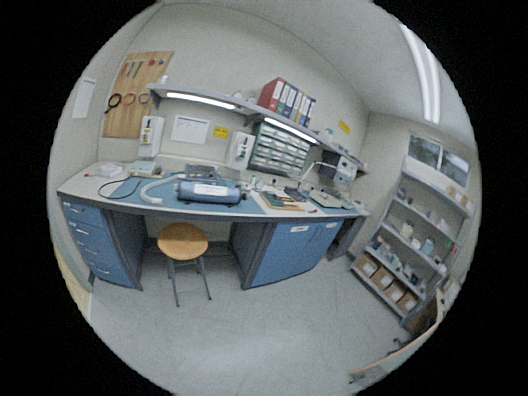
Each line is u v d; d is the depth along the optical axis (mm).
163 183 696
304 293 1223
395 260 1191
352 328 739
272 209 867
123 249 495
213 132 1035
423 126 882
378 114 1642
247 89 981
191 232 775
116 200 371
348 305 1063
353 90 1439
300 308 1026
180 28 377
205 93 645
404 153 1313
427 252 693
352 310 984
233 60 793
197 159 1036
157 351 234
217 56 719
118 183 478
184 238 705
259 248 925
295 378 294
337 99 1400
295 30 699
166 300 693
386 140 1584
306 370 364
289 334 735
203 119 949
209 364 335
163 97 707
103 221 342
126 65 319
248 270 1029
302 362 450
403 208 1322
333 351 517
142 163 688
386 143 1591
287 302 1081
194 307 765
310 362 441
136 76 457
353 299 1150
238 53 769
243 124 1119
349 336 648
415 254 979
